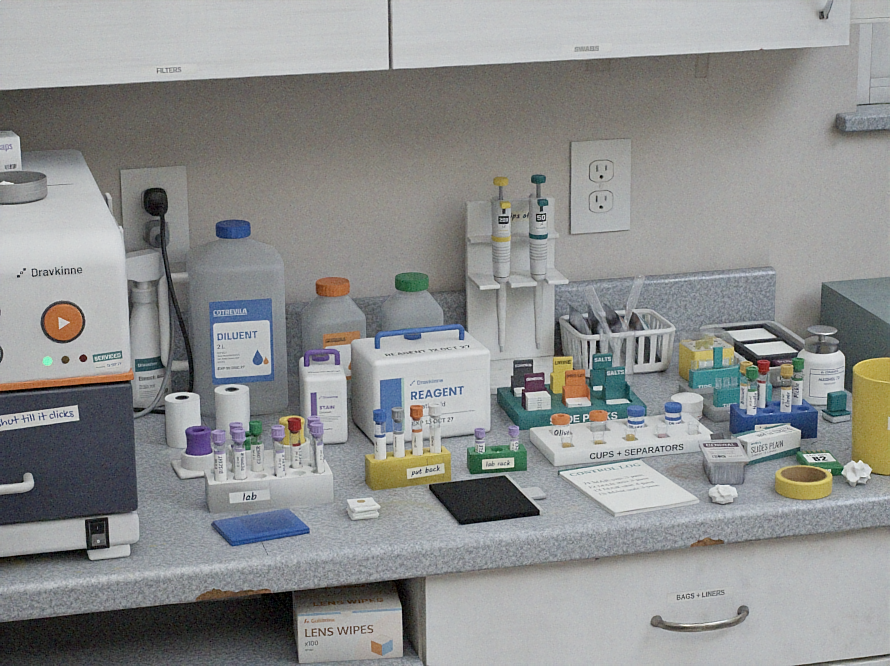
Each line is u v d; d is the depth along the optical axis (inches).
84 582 90.78
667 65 117.62
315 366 106.67
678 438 104.63
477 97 115.48
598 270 119.80
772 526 98.03
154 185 112.28
